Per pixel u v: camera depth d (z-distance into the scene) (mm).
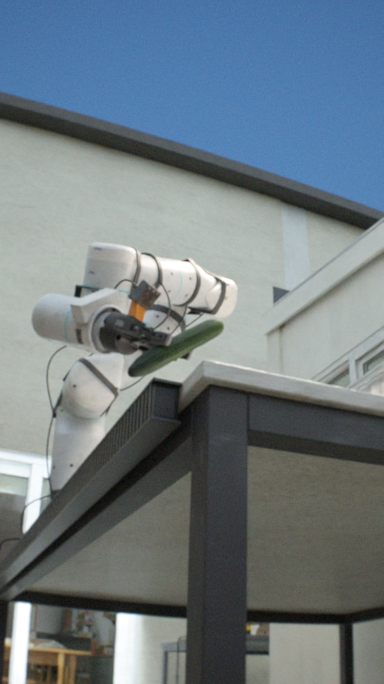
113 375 1568
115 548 1349
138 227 6200
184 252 6289
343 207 7172
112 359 1586
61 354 5361
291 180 7010
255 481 911
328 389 676
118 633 4688
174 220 6405
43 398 5145
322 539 1234
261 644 3564
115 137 6345
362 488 937
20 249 5608
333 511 1050
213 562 565
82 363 1553
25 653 4368
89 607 2096
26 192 5871
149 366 1163
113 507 899
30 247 5655
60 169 6127
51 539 1163
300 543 1266
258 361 6102
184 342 1190
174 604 2176
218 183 6846
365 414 694
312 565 1479
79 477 912
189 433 661
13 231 5652
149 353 1172
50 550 1250
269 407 653
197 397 660
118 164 6427
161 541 1271
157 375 5631
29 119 6126
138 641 4644
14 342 5240
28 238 5683
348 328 3347
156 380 666
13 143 6040
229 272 6403
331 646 2834
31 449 4937
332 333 3478
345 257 3411
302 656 3016
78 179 6160
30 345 5285
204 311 1731
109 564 1523
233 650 537
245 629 549
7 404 5007
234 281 6381
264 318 4148
